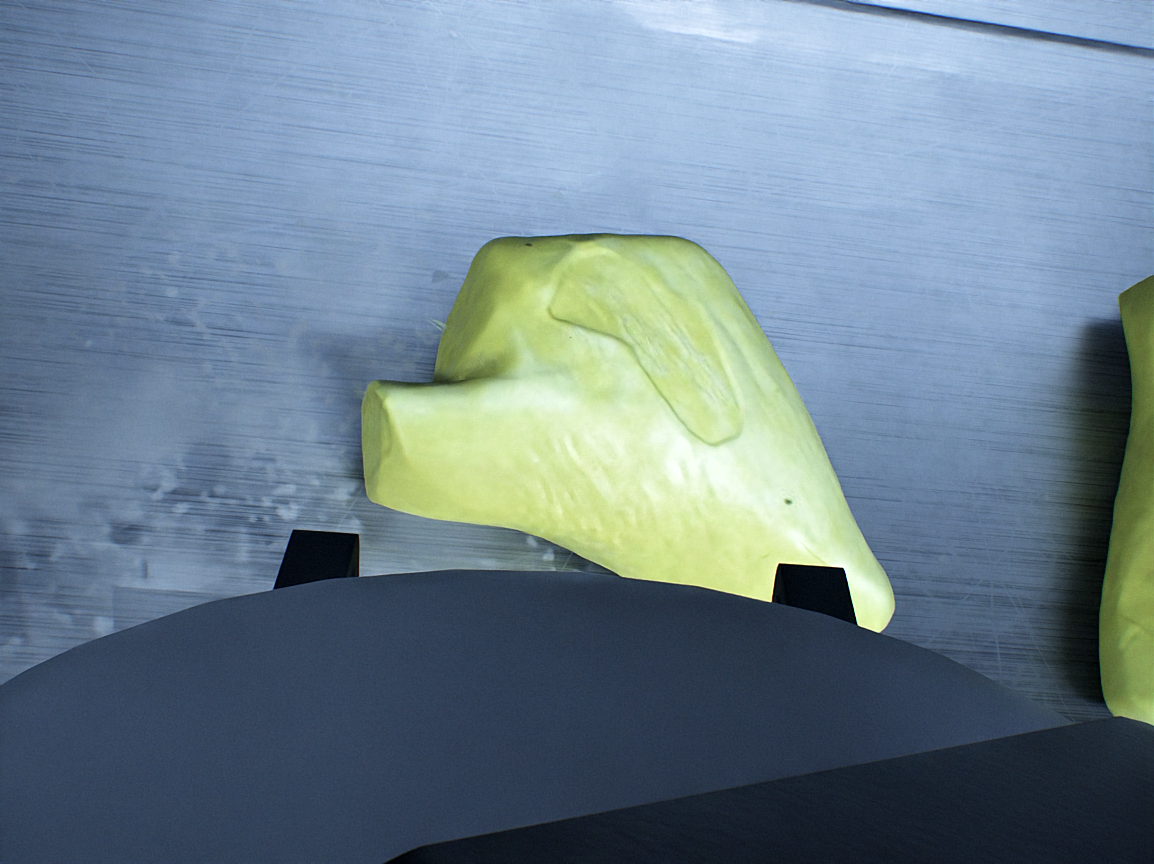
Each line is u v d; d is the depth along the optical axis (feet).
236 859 0.204
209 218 1.032
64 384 0.976
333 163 1.064
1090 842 0.192
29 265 0.995
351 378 1.018
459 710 0.228
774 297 1.107
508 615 0.252
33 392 0.970
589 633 0.247
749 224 1.121
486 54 1.118
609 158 1.113
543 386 0.925
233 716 0.231
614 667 0.239
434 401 0.930
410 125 1.087
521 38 1.129
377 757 0.219
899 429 1.095
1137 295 1.115
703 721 0.230
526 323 0.943
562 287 0.955
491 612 0.253
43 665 0.271
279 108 1.069
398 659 0.239
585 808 0.210
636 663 0.240
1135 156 1.217
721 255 1.108
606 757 0.220
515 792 0.212
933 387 1.112
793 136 1.153
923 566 1.066
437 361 1.000
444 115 1.095
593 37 1.143
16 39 1.042
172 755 0.226
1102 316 1.163
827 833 0.170
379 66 1.096
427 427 0.928
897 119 1.179
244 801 0.214
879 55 1.194
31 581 0.934
